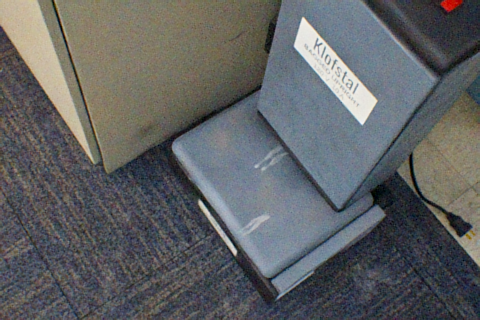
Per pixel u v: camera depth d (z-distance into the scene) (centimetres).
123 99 102.4
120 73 95.1
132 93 102.7
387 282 119.9
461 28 64.6
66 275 114.2
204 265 117.7
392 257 122.2
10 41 135.4
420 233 125.1
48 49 85.4
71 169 123.6
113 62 91.3
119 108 104.1
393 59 69.4
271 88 102.3
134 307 112.9
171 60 101.9
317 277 118.9
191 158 111.6
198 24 97.8
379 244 123.2
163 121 119.7
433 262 122.6
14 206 119.1
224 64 115.9
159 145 127.9
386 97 74.6
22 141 125.2
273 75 98.9
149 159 126.3
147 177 124.5
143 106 109.1
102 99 98.1
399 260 122.1
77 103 95.2
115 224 119.5
